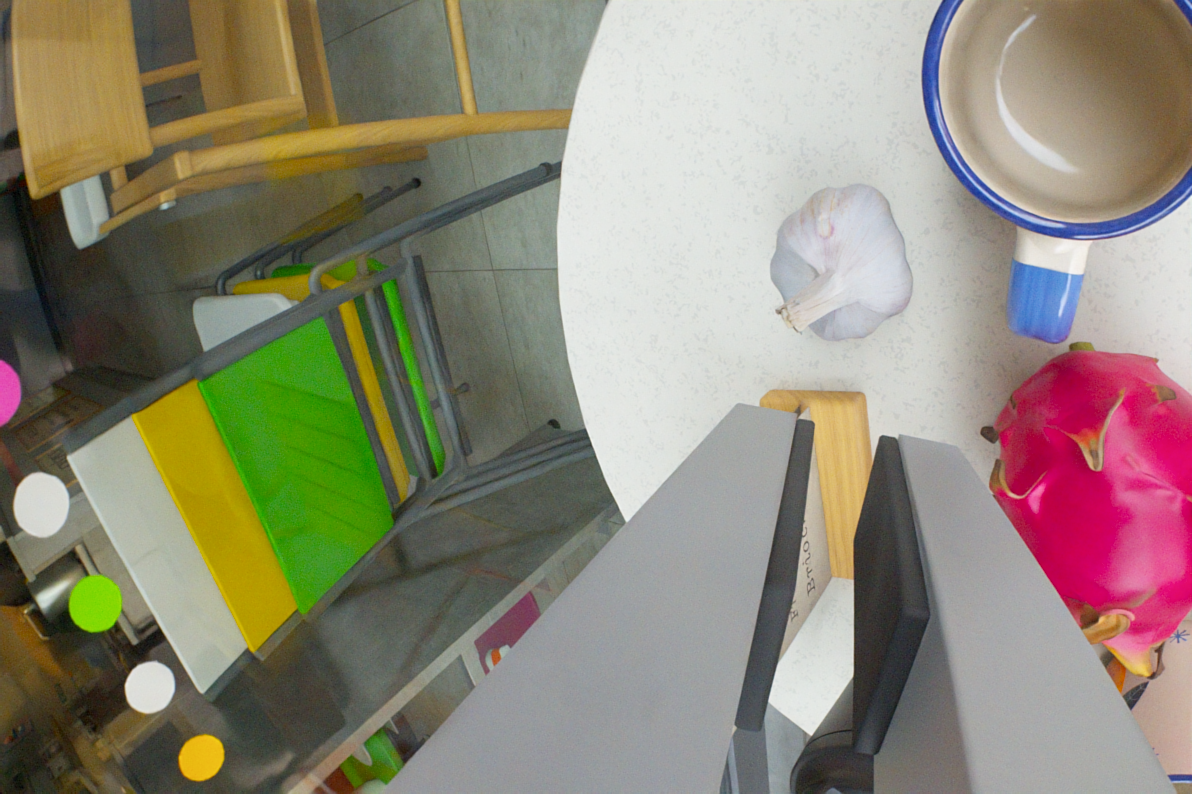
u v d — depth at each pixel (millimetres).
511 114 907
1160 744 224
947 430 296
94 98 463
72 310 3751
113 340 3325
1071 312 174
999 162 209
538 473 1186
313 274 813
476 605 1006
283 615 753
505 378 1565
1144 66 178
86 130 468
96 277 3060
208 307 916
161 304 2577
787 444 62
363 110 1371
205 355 632
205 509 634
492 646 1316
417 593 1044
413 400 1001
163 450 584
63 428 2487
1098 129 198
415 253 1515
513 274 1391
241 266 1016
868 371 302
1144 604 195
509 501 1261
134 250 2518
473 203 946
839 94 246
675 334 346
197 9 718
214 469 645
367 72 1307
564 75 1094
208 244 2063
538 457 1200
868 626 53
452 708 2834
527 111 927
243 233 1895
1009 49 199
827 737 258
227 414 643
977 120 209
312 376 757
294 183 1631
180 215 2095
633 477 413
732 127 275
